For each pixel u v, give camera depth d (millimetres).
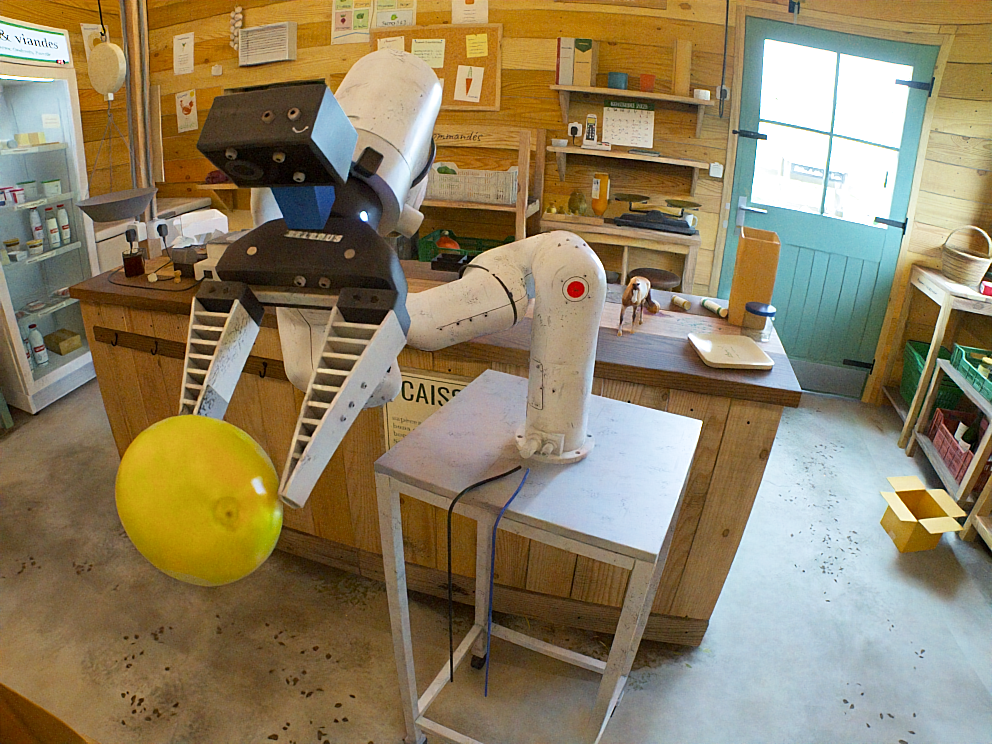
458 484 806
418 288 1705
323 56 3146
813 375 3115
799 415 2922
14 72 2071
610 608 1589
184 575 223
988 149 2307
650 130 2850
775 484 2350
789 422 2851
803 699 1343
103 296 1666
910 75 2302
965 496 1912
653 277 2944
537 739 1302
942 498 1915
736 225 2908
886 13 2217
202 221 2588
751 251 1442
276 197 292
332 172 263
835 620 1610
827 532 2035
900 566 1805
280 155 246
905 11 2188
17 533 1760
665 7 2538
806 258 2884
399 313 292
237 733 1227
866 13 2246
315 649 1535
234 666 1432
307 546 1841
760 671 1462
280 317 640
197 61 3361
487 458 867
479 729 1329
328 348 283
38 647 1346
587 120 2838
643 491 800
